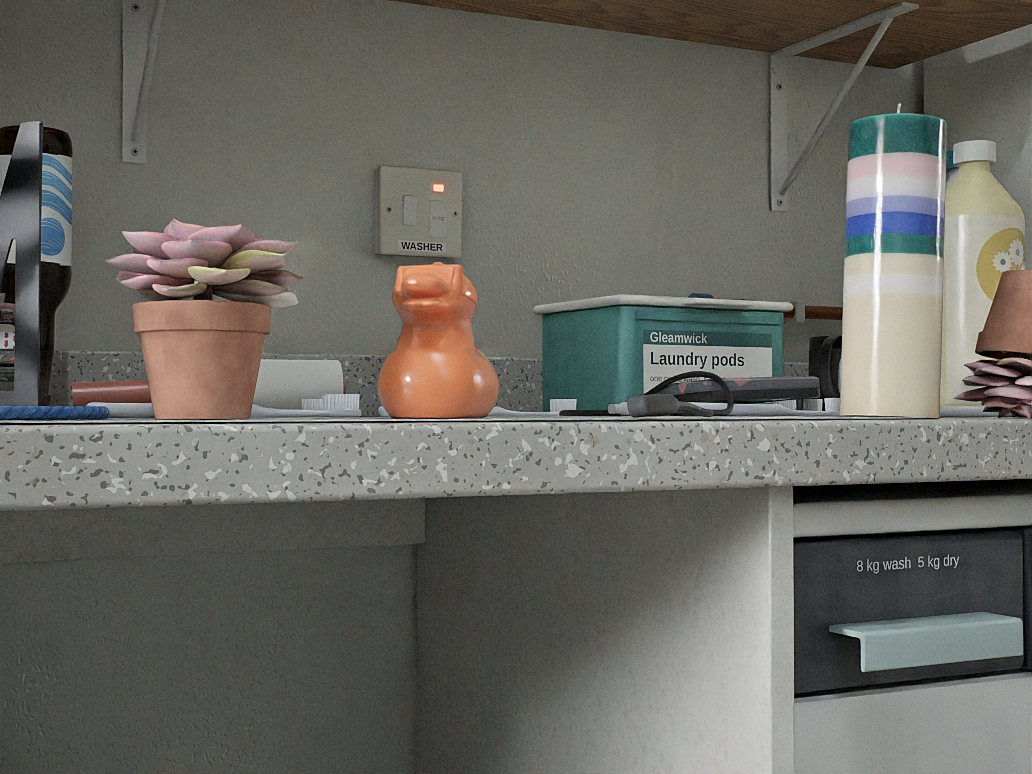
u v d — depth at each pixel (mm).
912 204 901
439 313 776
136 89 1239
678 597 907
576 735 1034
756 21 1421
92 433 625
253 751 1283
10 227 739
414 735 1353
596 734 1006
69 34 1220
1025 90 1474
